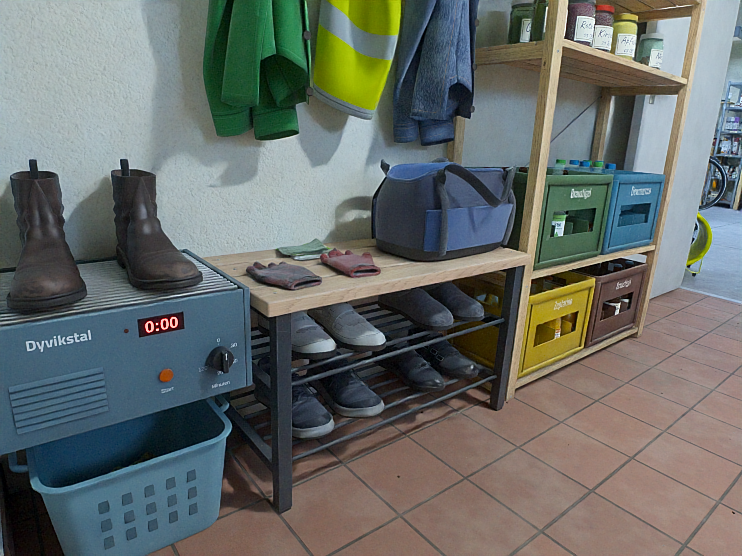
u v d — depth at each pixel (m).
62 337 0.669
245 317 0.842
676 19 1.929
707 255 3.652
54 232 0.768
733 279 2.977
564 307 1.551
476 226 1.165
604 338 1.788
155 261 0.796
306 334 1.012
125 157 0.957
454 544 0.916
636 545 0.924
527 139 1.740
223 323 0.818
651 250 1.879
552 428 1.312
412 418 1.333
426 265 1.110
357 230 1.366
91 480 0.736
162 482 0.820
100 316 0.694
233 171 1.103
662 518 0.996
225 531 0.920
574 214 1.653
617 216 1.627
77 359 0.688
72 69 0.864
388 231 1.173
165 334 0.761
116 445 1.035
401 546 0.907
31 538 0.869
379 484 1.071
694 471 1.149
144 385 0.759
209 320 0.801
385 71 1.106
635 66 1.440
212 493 0.899
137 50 0.922
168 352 0.771
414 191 1.100
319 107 1.196
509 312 1.300
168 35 0.948
